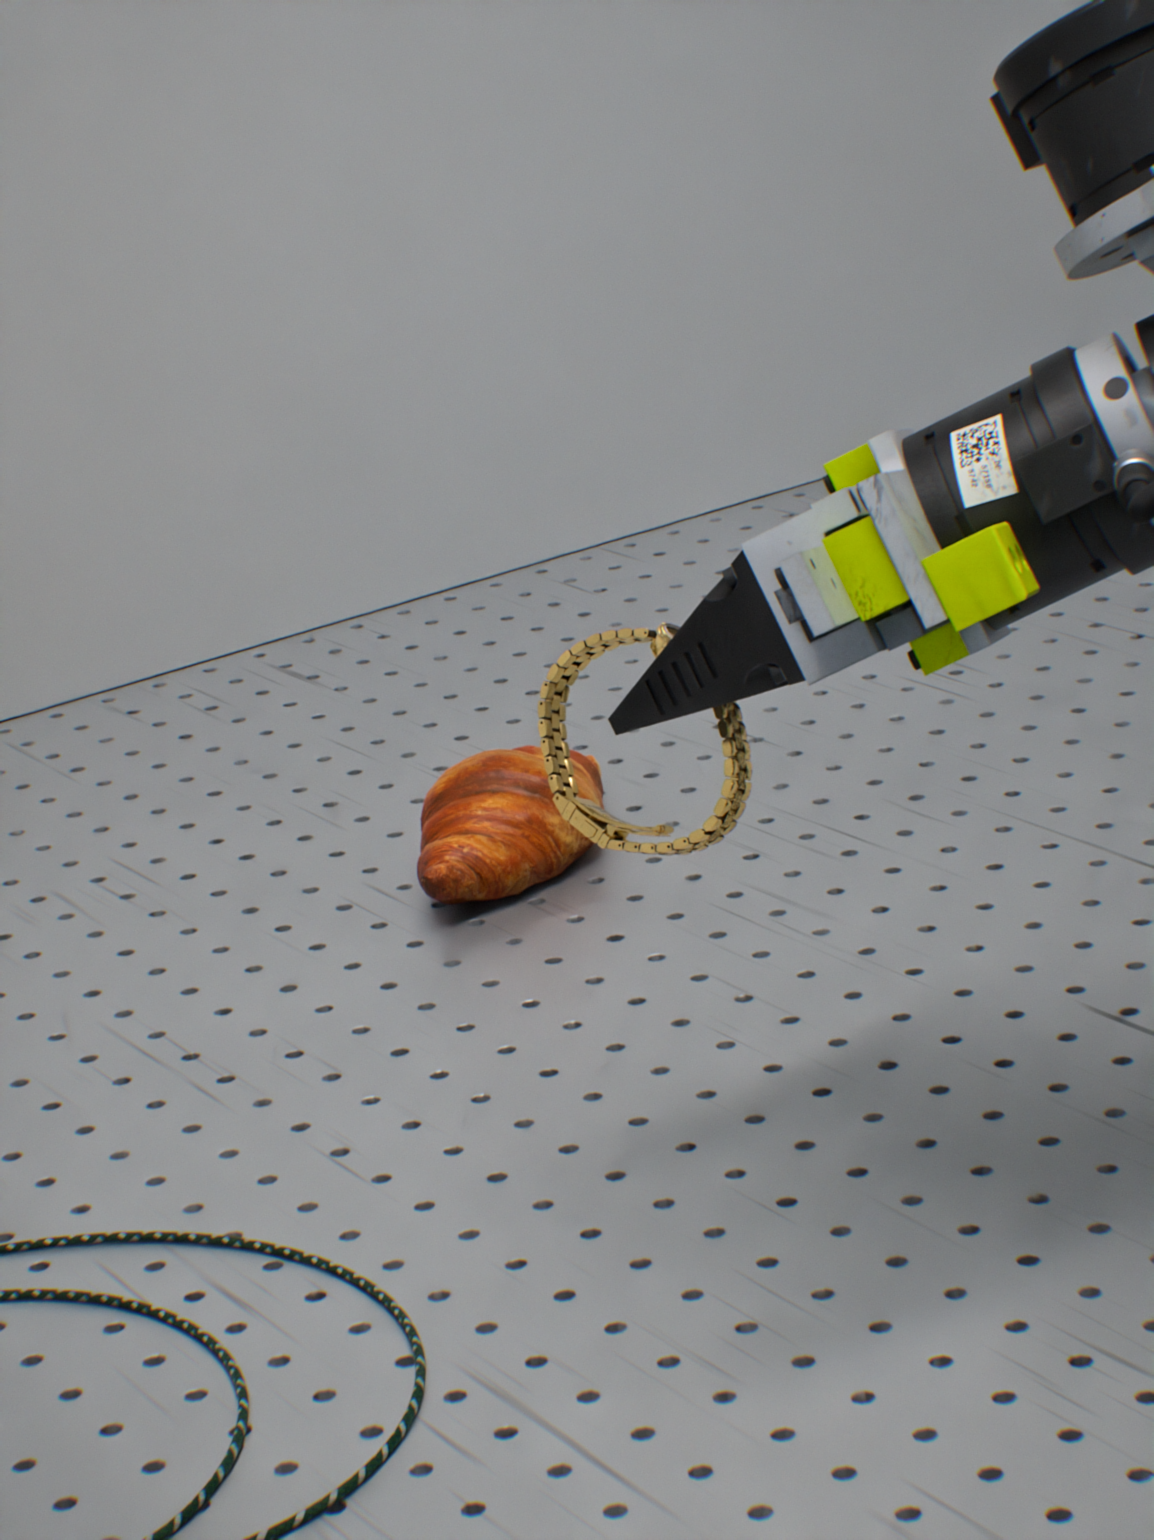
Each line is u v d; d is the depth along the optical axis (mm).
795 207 1642
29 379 1446
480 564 1589
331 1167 1016
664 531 1632
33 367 1445
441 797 1215
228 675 1498
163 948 1200
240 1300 943
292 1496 842
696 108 1598
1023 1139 978
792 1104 1018
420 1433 863
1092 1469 809
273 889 1242
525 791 1209
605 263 1590
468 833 1194
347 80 1496
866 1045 1052
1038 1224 928
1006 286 1723
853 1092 1021
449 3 1515
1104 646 1389
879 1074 1031
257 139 1479
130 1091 1087
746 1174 978
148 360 1474
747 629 872
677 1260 934
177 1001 1153
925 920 1140
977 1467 816
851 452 900
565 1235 956
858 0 1635
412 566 1569
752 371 1649
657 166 1594
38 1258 982
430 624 1540
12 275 1431
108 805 1353
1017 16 1689
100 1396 901
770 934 1145
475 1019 1108
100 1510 846
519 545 1598
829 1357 874
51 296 1443
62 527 1469
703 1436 845
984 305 1718
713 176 1612
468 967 1150
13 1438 885
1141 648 1381
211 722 1438
